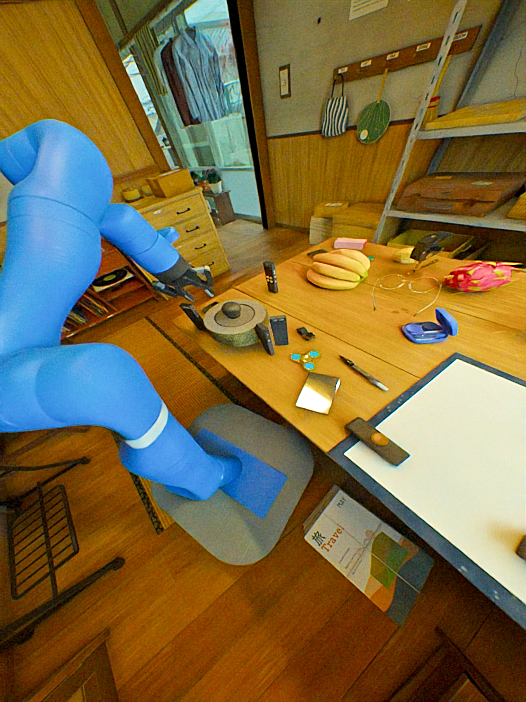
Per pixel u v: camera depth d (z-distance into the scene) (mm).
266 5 1277
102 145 1352
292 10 1222
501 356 396
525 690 517
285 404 409
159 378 1353
